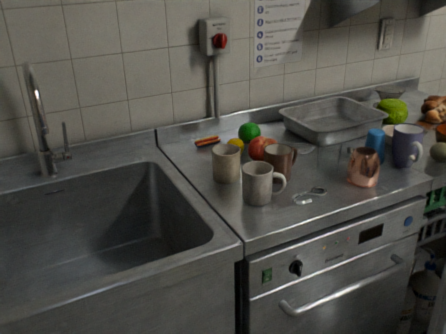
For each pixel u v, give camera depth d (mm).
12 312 825
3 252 1285
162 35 1376
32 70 1056
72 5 1224
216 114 1538
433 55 1994
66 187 1304
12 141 1292
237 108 1613
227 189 1220
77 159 1376
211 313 1057
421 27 1889
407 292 1632
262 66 1591
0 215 1243
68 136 1363
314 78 1726
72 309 858
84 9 1242
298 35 1610
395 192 1200
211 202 1161
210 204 1157
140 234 1481
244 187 1135
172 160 1387
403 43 1876
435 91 2100
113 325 930
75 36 1259
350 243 1193
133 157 1412
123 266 1365
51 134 1336
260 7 1494
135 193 1417
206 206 1142
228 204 1151
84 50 1285
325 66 1728
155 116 1473
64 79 1291
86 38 1275
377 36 1792
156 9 1336
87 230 1385
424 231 1475
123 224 1437
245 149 1452
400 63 1915
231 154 1280
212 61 1491
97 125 1392
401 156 1292
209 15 1422
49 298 856
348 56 1762
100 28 1282
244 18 1484
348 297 1292
